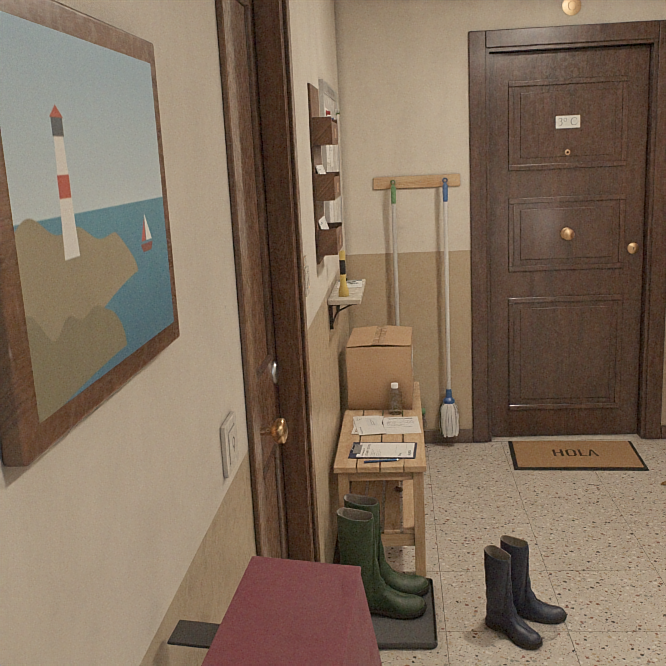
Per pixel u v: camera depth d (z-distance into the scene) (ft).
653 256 13.582
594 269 13.940
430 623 9.038
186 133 3.678
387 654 8.541
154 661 2.995
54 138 2.101
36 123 1.998
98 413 2.523
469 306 14.041
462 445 14.430
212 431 3.999
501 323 14.263
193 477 3.619
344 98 13.436
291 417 7.589
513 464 13.394
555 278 14.022
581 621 8.961
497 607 8.780
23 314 1.902
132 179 2.707
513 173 13.690
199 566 3.675
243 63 6.351
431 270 13.953
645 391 14.136
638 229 13.740
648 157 13.394
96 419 2.505
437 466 13.530
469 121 13.339
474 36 13.034
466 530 11.220
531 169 13.627
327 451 9.763
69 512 2.284
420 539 9.954
